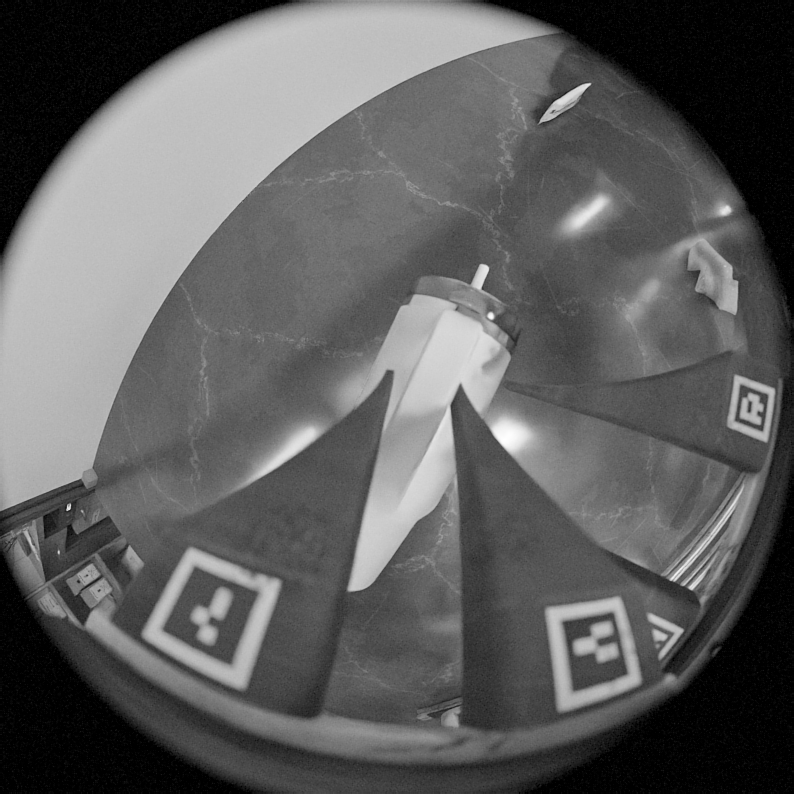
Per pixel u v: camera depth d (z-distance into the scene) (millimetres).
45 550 522
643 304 302
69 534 816
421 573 398
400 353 143
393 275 342
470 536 57
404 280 341
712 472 314
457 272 332
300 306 360
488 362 136
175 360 394
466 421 86
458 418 93
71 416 328
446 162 308
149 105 109
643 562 356
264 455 397
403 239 333
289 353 371
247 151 266
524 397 345
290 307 362
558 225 304
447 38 202
